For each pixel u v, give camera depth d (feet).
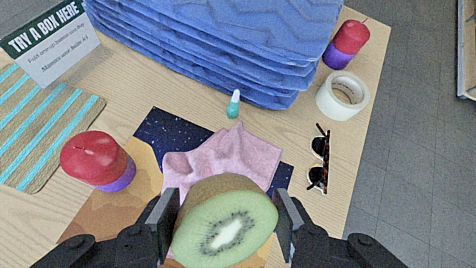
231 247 0.386
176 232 0.337
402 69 5.598
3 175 1.117
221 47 1.212
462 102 5.466
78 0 1.243
